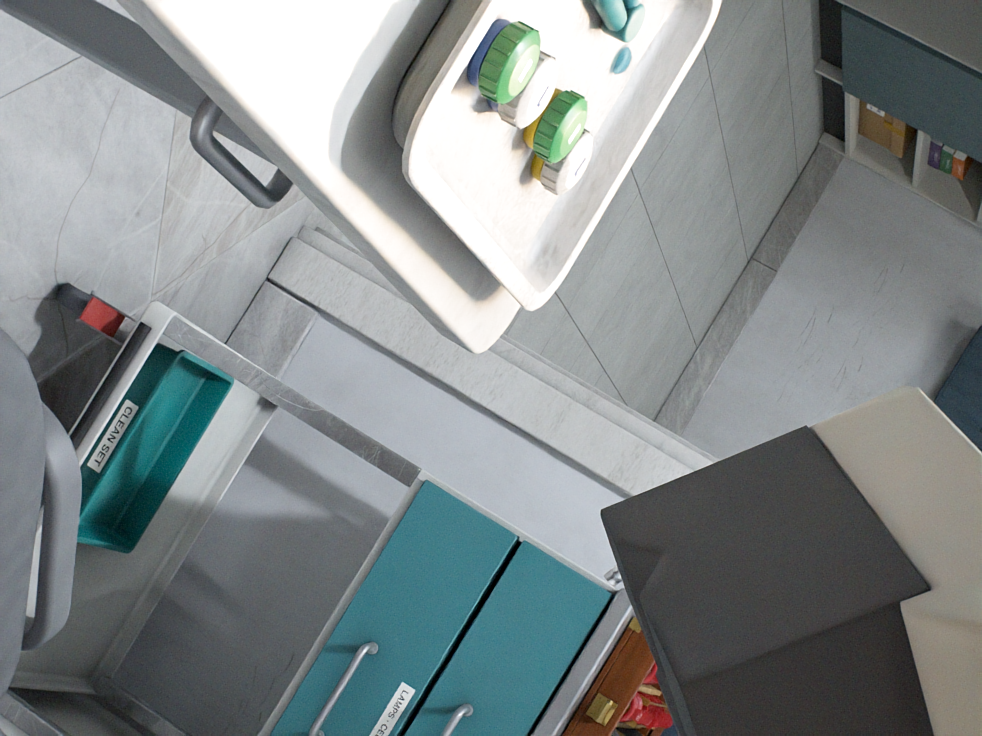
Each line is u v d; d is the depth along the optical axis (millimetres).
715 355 5698
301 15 596
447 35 685
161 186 2156
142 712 2354
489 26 680
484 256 817
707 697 60
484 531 1873
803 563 64
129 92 1981
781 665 60
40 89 1826
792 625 61
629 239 4257
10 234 1916
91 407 1999
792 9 4523
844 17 4581
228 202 2334
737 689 60
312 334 2540
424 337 2487
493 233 871
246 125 630
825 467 69
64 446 1214
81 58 1863
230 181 757
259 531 2495
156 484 2212
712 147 4520
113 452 2043
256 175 2366
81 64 1868
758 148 5005
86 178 1995
